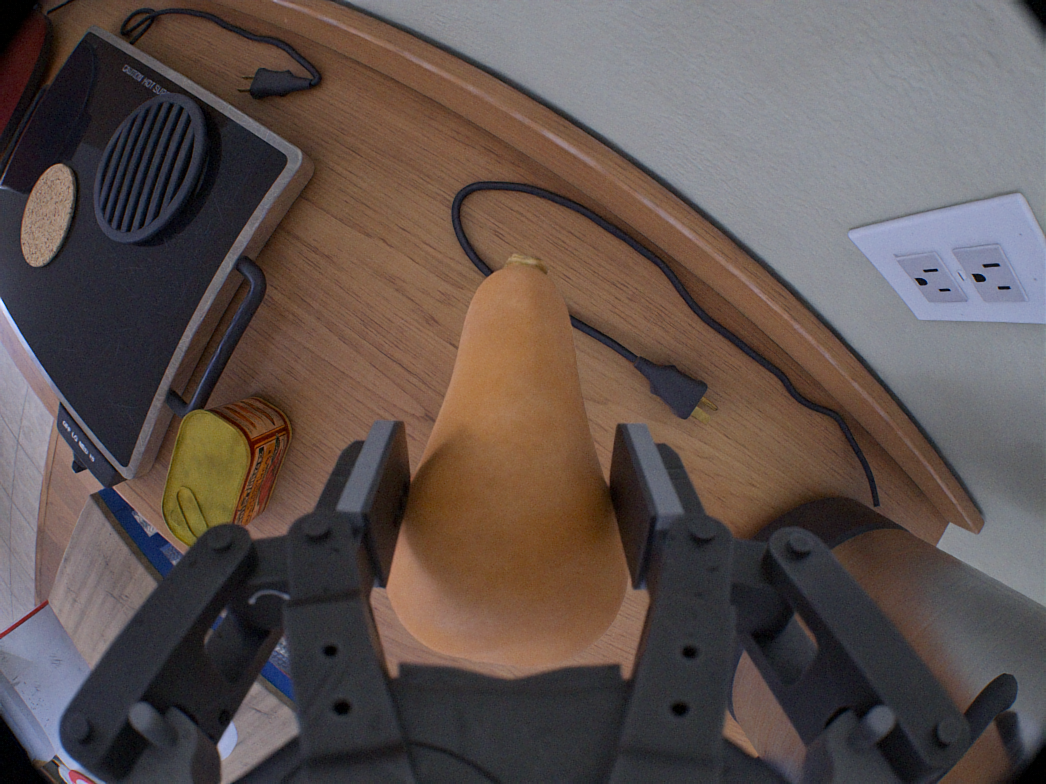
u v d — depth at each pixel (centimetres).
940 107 9.9
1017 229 10.3
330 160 33.4
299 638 5.5
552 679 6.0
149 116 26.1
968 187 11.6
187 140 26.8
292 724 39.8
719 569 7.6
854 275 23.8
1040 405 16.4
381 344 35.2
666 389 34.6
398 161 33.8
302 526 8.2
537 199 34.8
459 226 34.1
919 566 23.5
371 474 9.9
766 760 24.3
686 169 26.8
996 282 13.2
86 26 27.8
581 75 23.6
